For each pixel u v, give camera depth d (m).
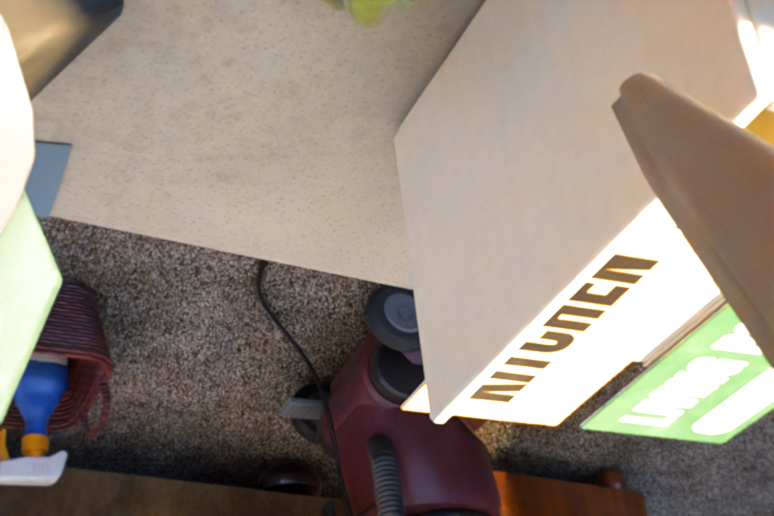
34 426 1.775
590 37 0.262
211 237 0.386
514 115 0.286
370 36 0.320
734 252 0.065
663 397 0.352
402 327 1.811
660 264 0.295
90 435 1.797
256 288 1.824
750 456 2.484
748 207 0.066
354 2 0.255
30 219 0.231
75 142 0.344
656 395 0.351
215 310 1.878
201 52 0.319
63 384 1.817
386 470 1.730
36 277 0.226
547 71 0.276
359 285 1.856
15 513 1.987
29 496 2.009
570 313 0.310
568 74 0.268
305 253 0.398
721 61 0.223
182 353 1.981
